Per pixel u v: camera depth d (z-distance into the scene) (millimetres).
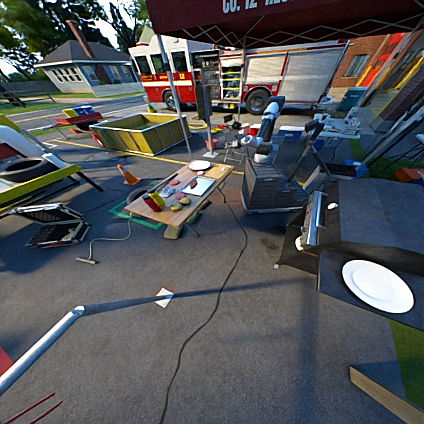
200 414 851
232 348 1047
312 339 1064
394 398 699
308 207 1122
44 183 1877
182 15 1379
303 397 879
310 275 1389
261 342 1064
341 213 794
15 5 23367
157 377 962
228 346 1055
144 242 1742
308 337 1073
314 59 4305
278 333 1096
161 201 1213
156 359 1023
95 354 1054
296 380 928
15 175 1746
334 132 2404
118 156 3652
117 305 720
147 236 1805
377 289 631
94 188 2639
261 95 5535
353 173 1788
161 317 1198
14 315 1251
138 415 857
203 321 1167
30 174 1808
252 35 2926
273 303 1236
